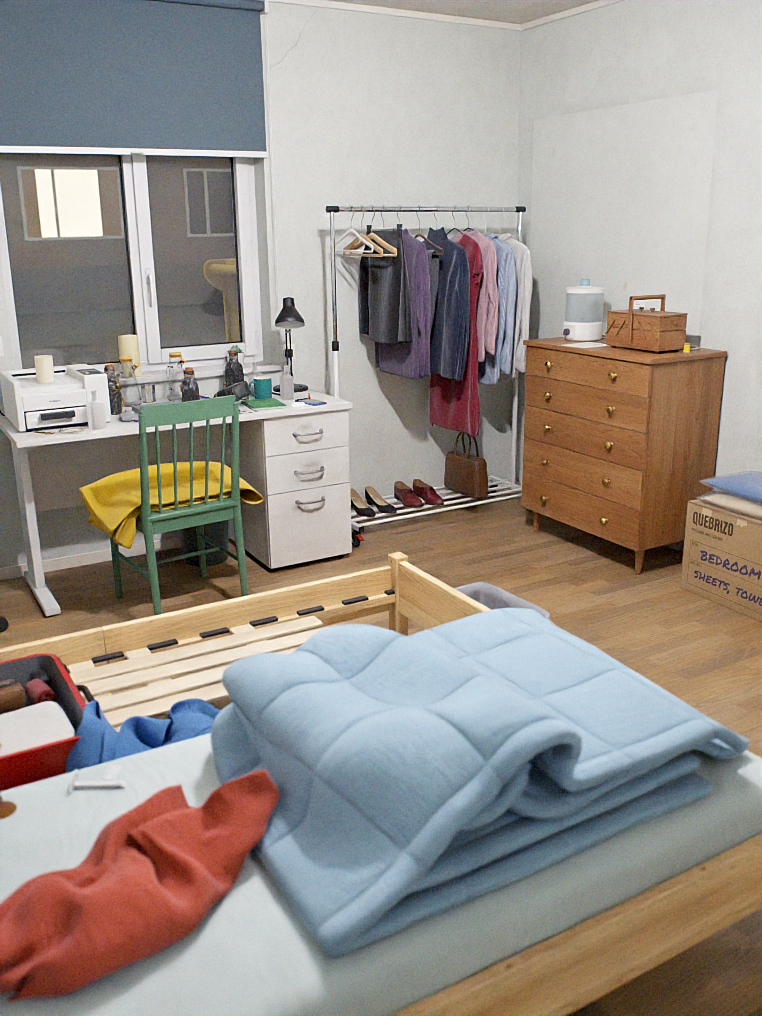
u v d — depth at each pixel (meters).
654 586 3.866
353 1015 1.293
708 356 3.810
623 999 1.782
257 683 1.690
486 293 4.435
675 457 3.878
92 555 4.222
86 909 1.280
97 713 2.161
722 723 2.785
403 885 1.337
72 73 3.673
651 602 3.701
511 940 1.427
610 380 3.877
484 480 4.721
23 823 1.627
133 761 1.828
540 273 4.855
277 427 3.892
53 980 1.233
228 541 4.514
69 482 3.924
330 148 4.323
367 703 1.662
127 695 2.407
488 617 2.156
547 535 4.533
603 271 4.448
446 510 4.601
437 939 1.369
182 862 1.420
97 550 4.243
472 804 1.400
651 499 3.868
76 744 2.006
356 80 4.302
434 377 4.772
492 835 1.486
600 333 4.269
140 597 3.830
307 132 4.247
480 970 1.408
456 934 1.382
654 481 3.850
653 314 3.778
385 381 4.794
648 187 4.115
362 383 4.728
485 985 1.380
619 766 1.541
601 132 4.309
